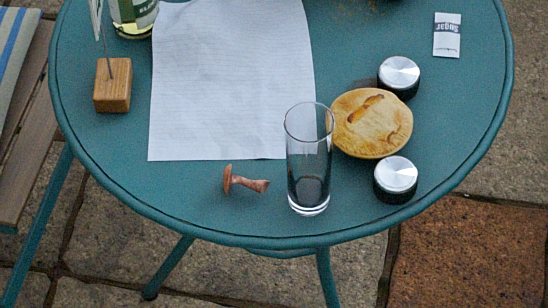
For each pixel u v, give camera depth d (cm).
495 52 171.0
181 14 171.7
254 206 158.5
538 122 252.5
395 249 237.9
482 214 241.1
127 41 173.8
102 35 158.9
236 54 170.3
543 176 245.3
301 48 172.1
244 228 156.8
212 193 159.7
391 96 163.2
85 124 166.2
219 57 169.8
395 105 162.1
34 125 199.9
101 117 166.8
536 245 237.0
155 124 165.7
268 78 169.2
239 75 169.5
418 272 234.5
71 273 236.6
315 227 156.5
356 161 161.8
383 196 157.1
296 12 174.7
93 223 242.4
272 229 156.6
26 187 193.4
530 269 234.1
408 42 172.3
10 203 191.9
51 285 235.4
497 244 237.3
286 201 158.8
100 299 233.4
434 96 167.1
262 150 162.8
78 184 247.5
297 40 172.8
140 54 172.4
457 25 173.4
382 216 157.1
